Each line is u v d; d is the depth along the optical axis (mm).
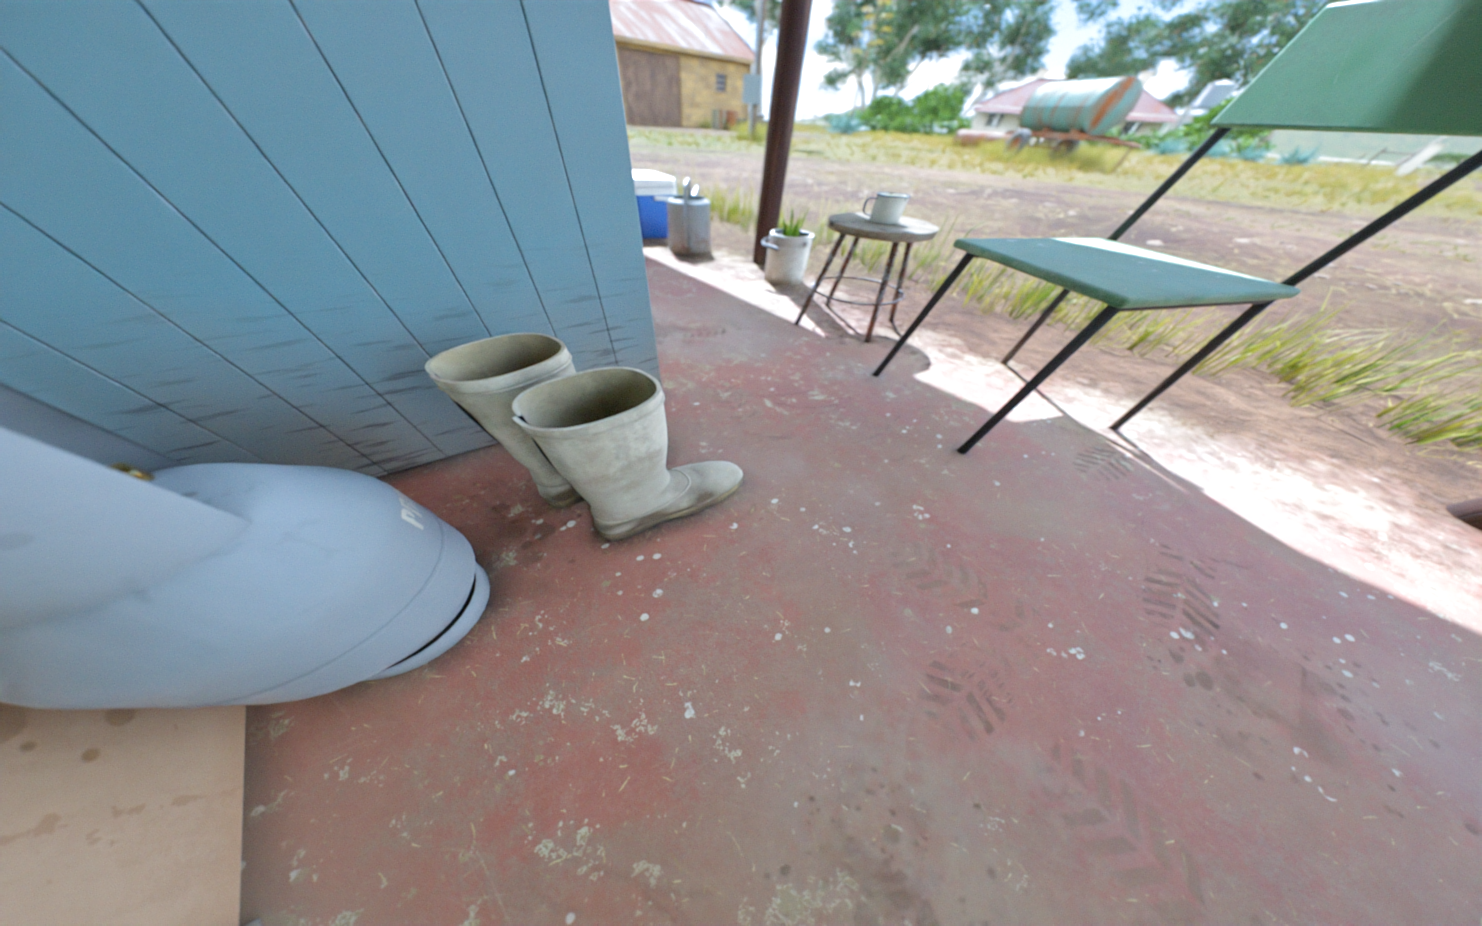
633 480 485
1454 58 497
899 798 417
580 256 601
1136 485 821
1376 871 394
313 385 545
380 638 366
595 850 375
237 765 403
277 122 363
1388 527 767
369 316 517
